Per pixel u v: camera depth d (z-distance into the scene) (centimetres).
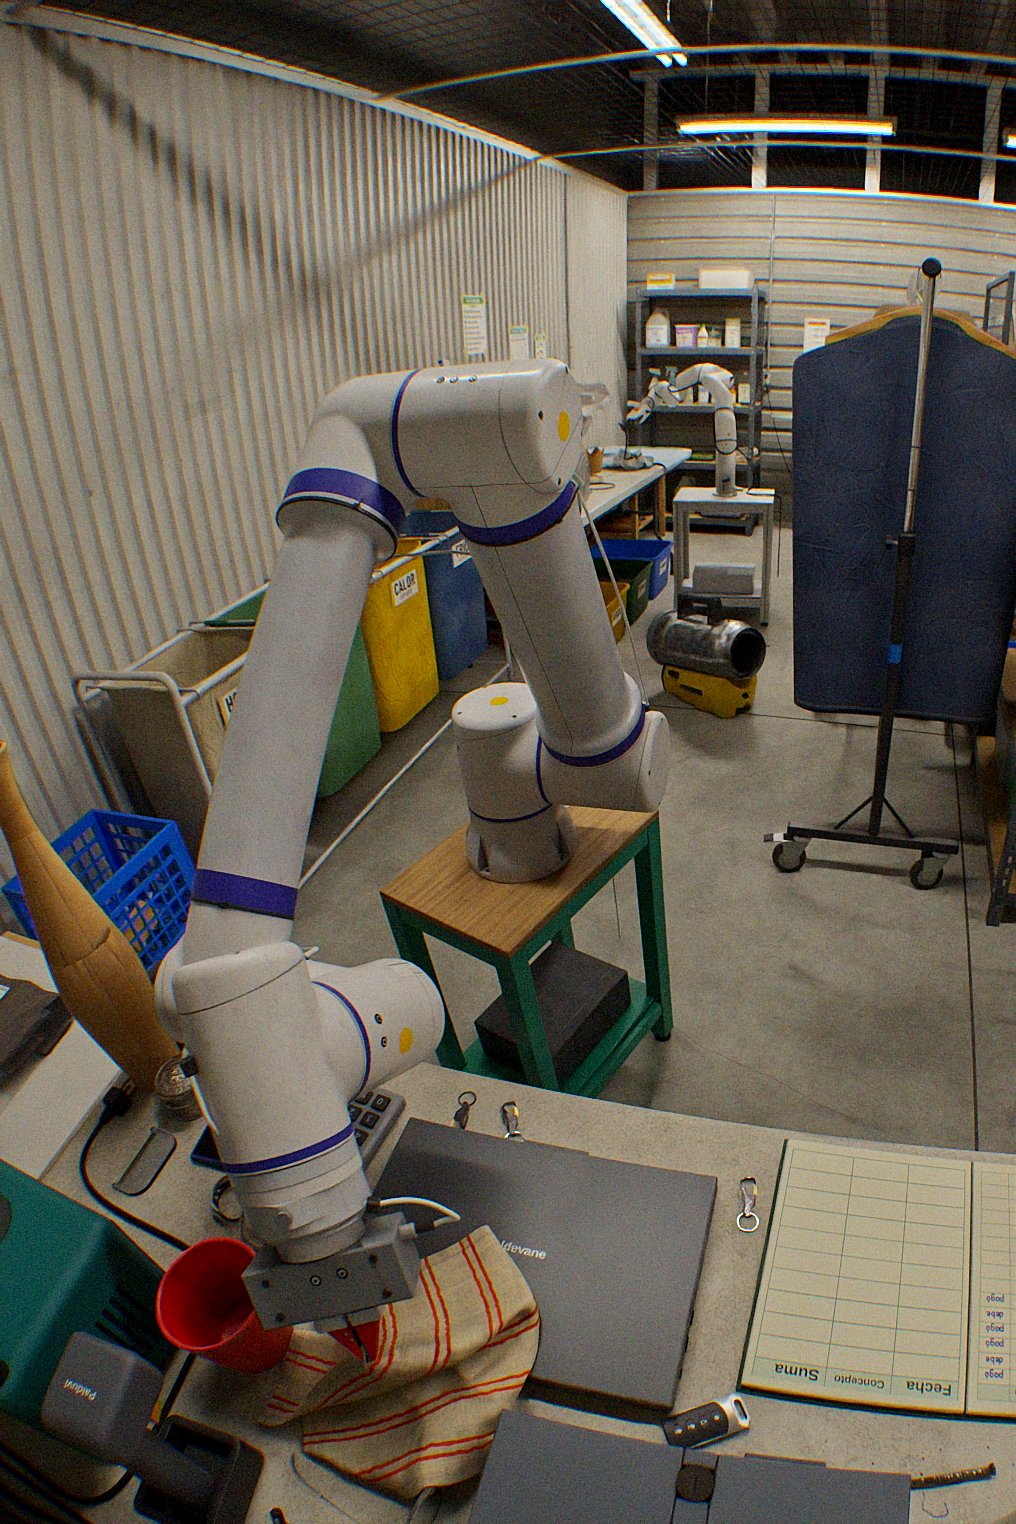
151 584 172.1
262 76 146.4
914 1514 49.5
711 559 493.7
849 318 475.1
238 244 165.1
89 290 124.9
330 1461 47.8
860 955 209.0
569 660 94.0
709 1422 54.8
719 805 263.7
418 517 281.5
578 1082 154.3
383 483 66.7
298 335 203.1
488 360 329.5
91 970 64.7
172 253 144.2
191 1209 65.1
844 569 187.4
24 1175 48.6
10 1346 36.7
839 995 197.2
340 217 202.2
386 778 271.8
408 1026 60.0
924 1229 70.1
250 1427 49.4
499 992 192.5
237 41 138.8
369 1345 47.2
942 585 186.1
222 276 164.0
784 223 441.6
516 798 122.9
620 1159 76.6
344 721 217.8
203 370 169.5
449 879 129.7
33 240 105.2
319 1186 44.8
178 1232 62.8
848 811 263.6
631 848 143.7
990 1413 55.5
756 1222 71.6
